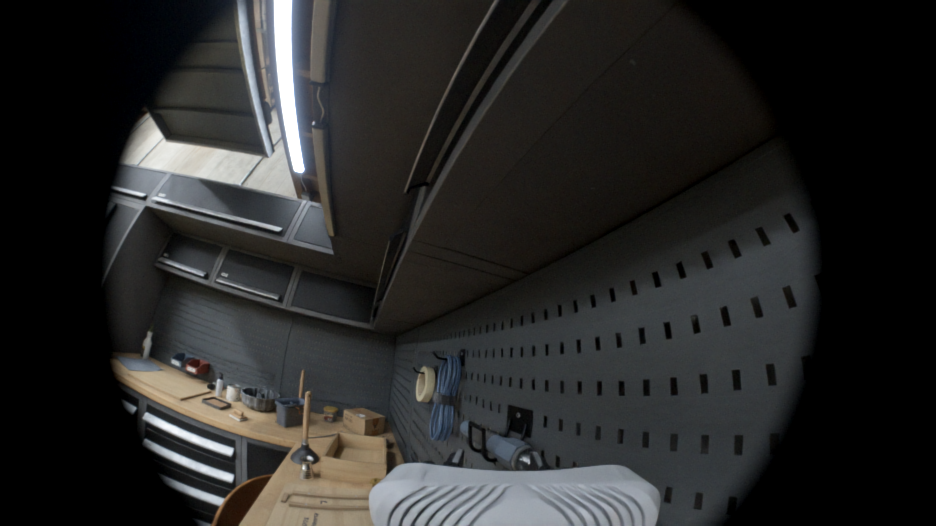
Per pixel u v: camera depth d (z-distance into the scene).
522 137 0.121
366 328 1.285
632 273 0.169
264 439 0.524
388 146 0.441
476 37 0.083
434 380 0.539
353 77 0.266
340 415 1.112
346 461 0.496
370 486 0.473
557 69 0.073
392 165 0.500
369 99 0.318
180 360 0.588
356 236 0.843
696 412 0.080
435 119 0.149
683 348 0.107
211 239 0.837
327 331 1.284
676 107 0.067
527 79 0.083
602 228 0.203
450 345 0.549
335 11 0.138
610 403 0.152
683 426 0.084
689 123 0.071
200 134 0.569
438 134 0.180
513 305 0.347
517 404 0.270
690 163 0.097
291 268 1.129
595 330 0.196
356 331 1.387
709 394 0.076
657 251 0.146
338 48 0.205
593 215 0.186
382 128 0.391
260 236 0.828
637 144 0.103
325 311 1.166
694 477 0.056
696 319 0.139
